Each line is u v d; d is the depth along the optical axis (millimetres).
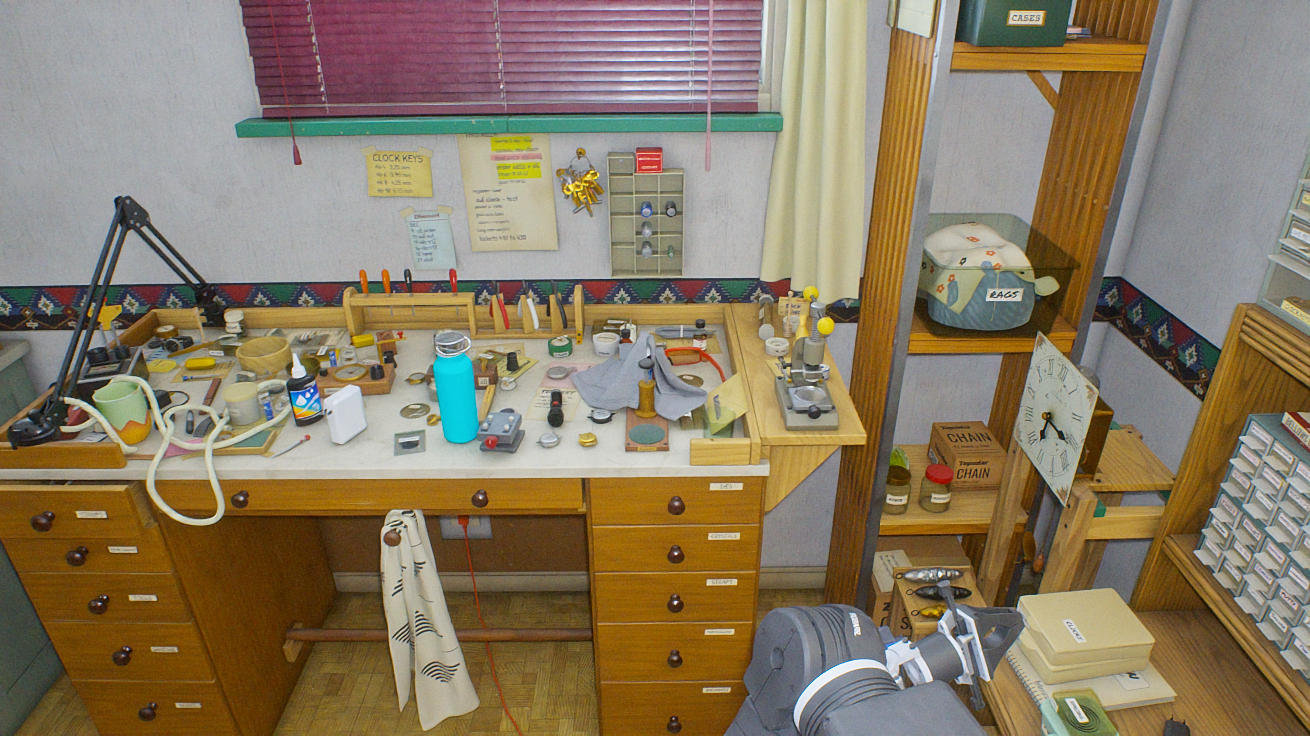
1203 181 1721
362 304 1942
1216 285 1686
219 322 2016
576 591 2512
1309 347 1082
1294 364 1105
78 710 2102
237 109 1827
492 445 1507
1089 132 1610
